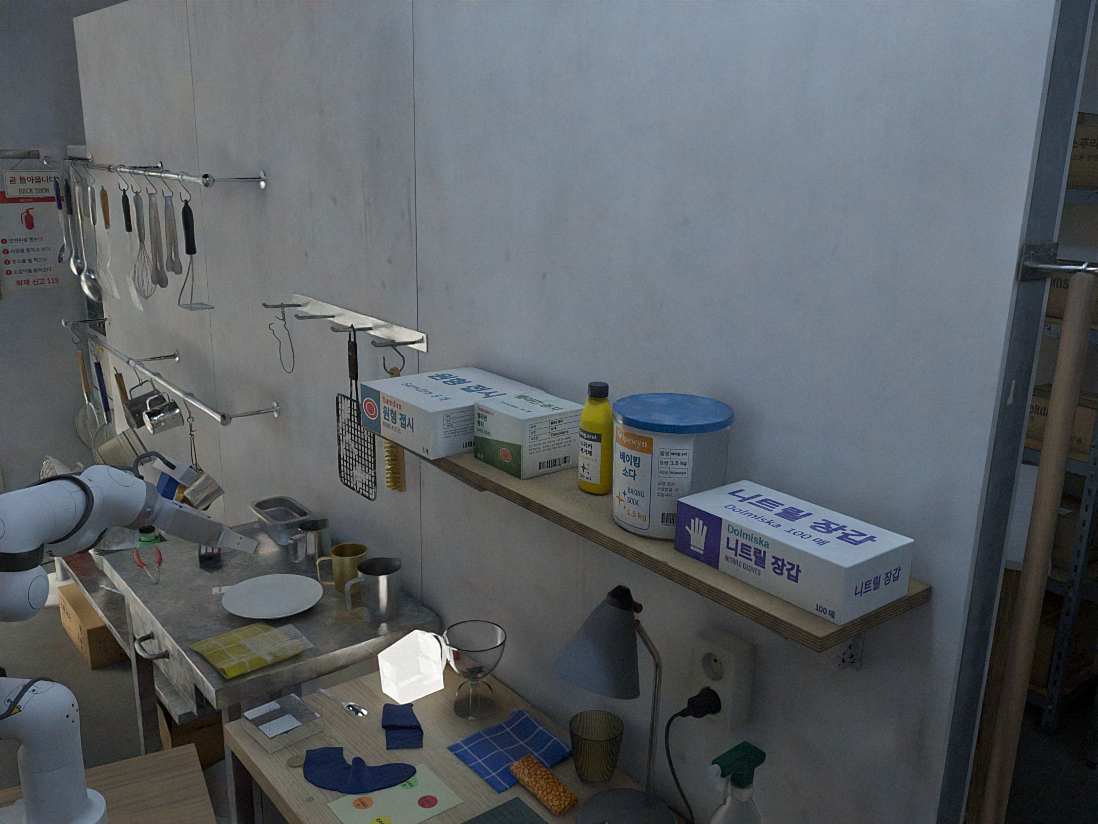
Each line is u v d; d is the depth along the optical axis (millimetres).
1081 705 3353
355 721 1699
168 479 1540
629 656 1300
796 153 1141
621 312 1420
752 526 1071
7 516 1229
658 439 1157
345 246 2063
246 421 2679
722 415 1190
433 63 1700
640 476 1181
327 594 2055
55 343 4384
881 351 1093
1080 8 923
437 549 1955
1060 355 969
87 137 3480
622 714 1565
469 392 1568
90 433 3663
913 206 1036
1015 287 971
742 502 1142
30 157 4154
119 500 1460
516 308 1620
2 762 2934
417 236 1830
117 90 3124
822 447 1177
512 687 1813
